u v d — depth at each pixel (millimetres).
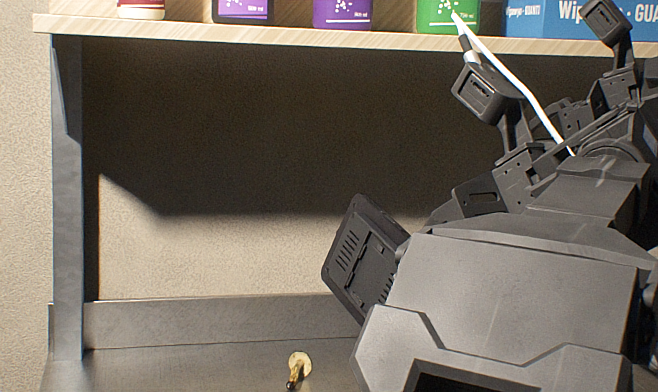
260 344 1361
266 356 1313
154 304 1325
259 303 1364
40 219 1281
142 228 1318
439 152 1414
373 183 1395
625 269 318
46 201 1279
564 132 894
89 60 1262
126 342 1324
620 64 885
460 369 304
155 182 1312
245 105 1326
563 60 1440
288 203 1366
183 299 1334
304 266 1389
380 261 756
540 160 606
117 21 1001
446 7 1176
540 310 316
